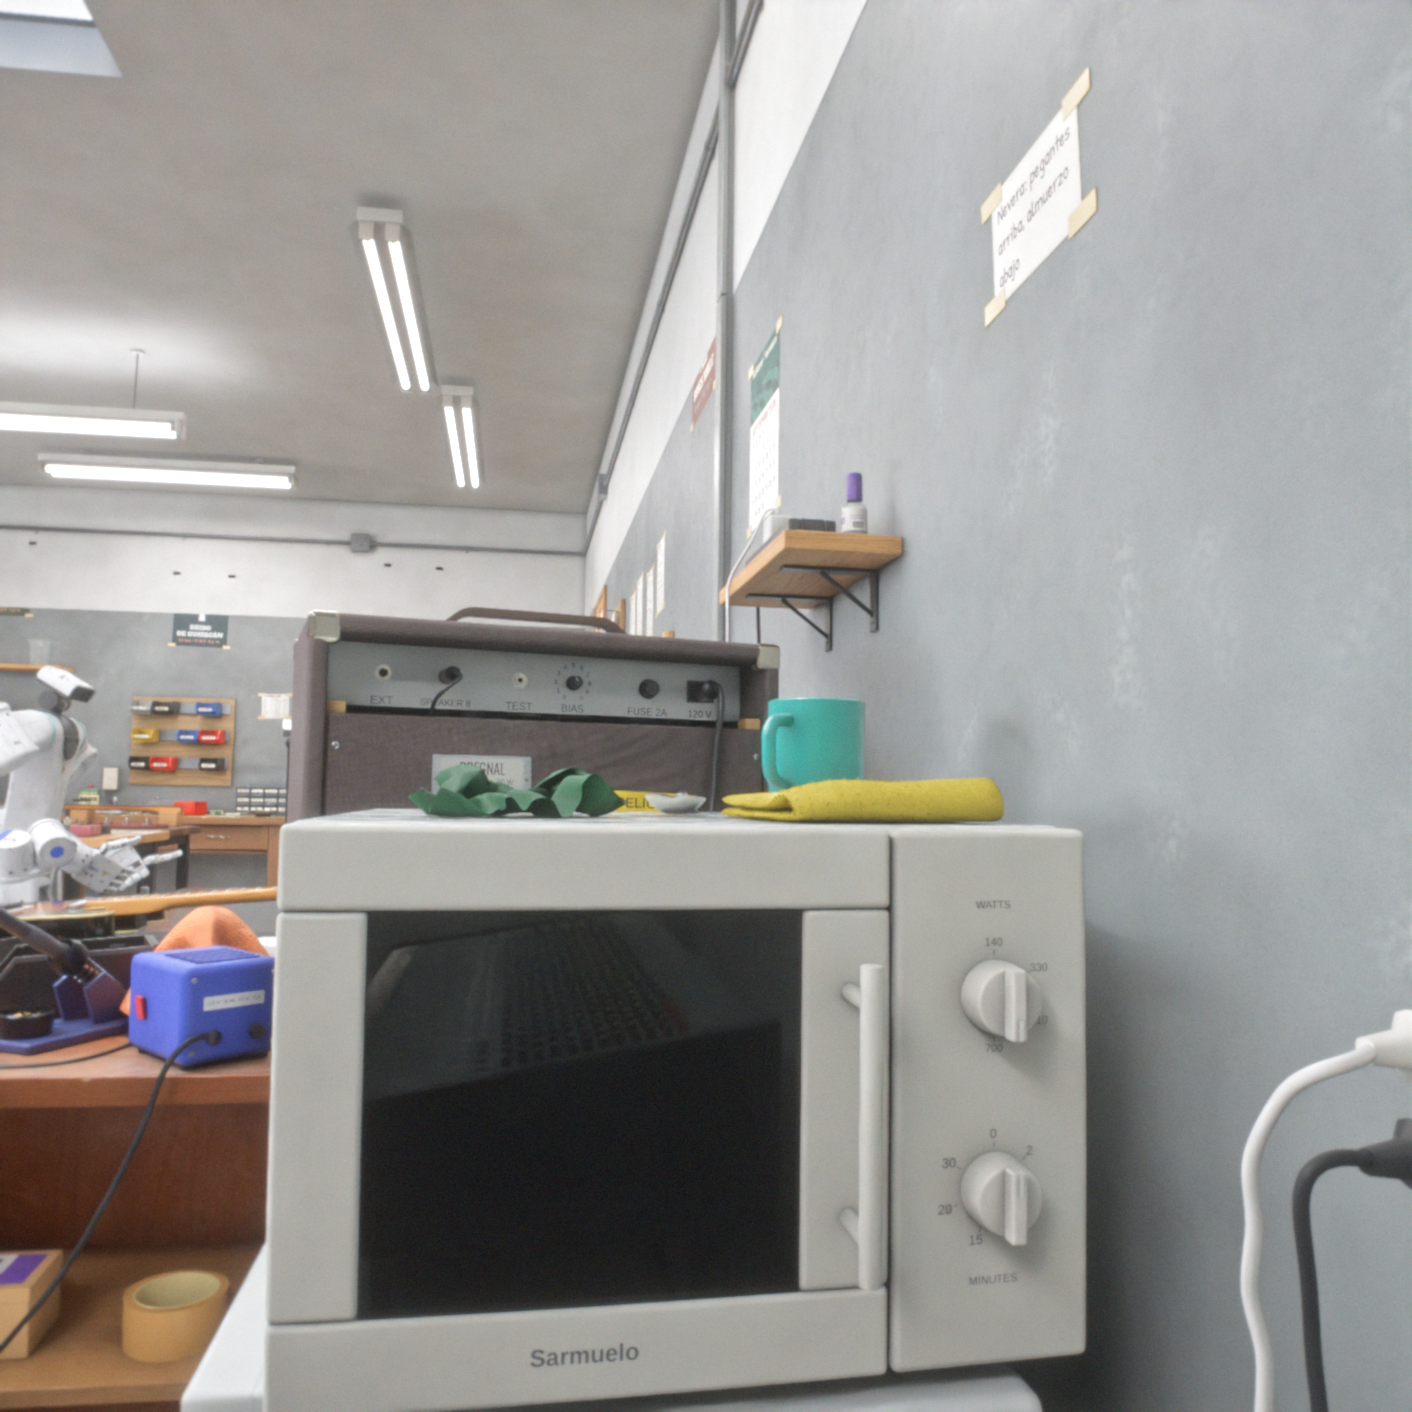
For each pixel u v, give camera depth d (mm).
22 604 5952
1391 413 496
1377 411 505
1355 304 519
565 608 6499
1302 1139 539
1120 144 733
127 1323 1043
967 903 600
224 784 6060
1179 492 660
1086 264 776
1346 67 525
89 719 5972
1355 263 519
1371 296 509
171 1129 1313
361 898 542
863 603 1267
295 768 1072
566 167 2881
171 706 5907
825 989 581
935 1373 608
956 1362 579
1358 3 517
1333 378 533
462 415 4613
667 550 2955
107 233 3228
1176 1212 640
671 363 2973
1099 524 752
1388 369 498
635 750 1110
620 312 3772
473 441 4960
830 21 1463
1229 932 602
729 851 578
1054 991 605
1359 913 508
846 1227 561
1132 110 718
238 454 5429
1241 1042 589
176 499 6144
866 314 1282
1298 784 552
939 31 1068
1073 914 610
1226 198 619
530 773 1062
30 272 3475
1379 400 503
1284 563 566
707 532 2333
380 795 1003
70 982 1142
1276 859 567
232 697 6119
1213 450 628
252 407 4748
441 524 6404
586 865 564
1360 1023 505
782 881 582
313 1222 526
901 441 1153
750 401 1927
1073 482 790
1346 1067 364
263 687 6154
